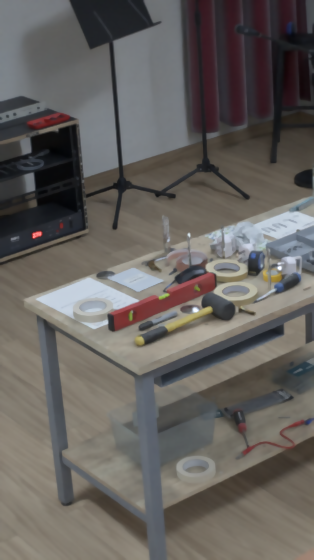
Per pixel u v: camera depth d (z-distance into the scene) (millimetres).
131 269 4206
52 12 6579
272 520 4195
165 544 3933
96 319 3878
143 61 7019
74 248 6324
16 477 4523
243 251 4157
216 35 7189
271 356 5209
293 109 7442
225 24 7076
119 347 3731
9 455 4657
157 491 3843
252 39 7236
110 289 4085
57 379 4155
